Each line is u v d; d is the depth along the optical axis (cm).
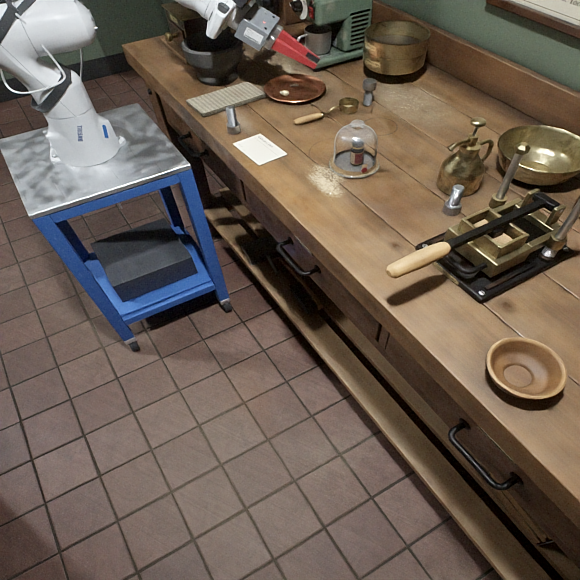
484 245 73.4
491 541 110.6
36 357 167.1
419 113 111.2
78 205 112.1
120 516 132.7
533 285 76.7
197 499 135.3
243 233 179.7
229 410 153.0
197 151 138.9
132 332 164.4
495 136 104.5
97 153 118.1
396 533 128.8
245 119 110.8
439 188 92.3
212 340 170.5
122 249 158.5
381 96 116.7
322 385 158.0
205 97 115.5
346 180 95.3
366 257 81.3
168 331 173.4
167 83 122.8
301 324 151.8
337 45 126.3
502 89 111.9
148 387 158.7
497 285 74.7
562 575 106.8
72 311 180.1
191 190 125.5
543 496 67.9
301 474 139.3
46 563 125.5
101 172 117.4
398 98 115.9
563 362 63.0
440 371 69.0
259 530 129.9
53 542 128.7
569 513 58.5
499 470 75.5
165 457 143.3
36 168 119.0
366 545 127.0
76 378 161.4
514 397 64.0
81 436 148.2
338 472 139.5
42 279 191.3
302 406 153.4
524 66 107.1
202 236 140.9
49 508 134.4
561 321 72.0
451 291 76.1
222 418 151.2
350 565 124.1
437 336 70.6
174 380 160.5
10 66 96.8
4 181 233.5
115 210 217.9
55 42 95.9
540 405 63.2
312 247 88.2
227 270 192.5
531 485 69.3
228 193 195.3
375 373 160.6
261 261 169.0
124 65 304.0
